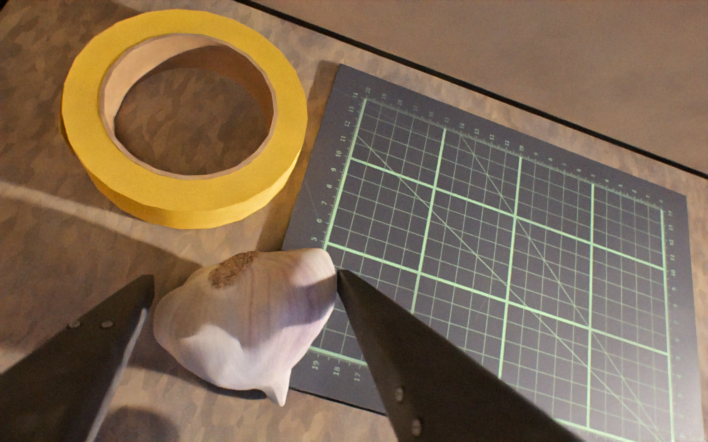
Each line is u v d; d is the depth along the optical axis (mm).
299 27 281
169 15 232
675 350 261
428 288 237
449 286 241
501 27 252
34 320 193
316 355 212
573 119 302
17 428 91
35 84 228
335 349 215
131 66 226
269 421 201
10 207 206
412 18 260
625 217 287
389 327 140
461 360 122
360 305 156
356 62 282
